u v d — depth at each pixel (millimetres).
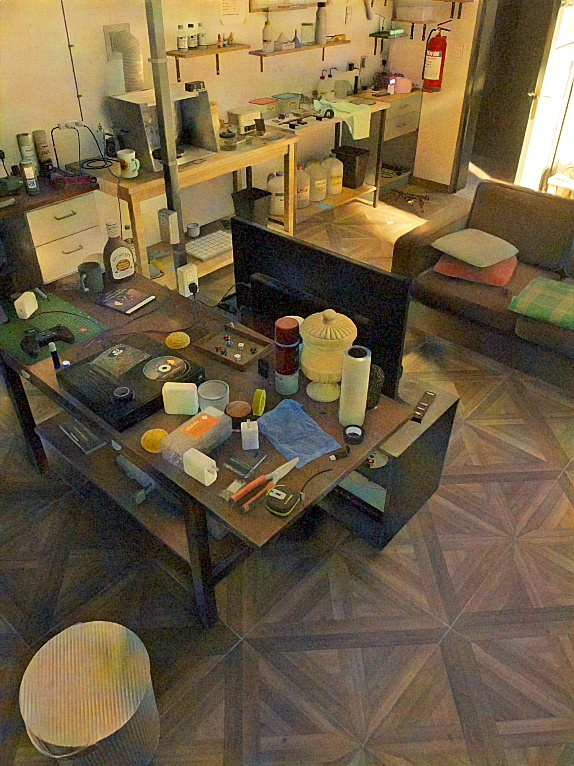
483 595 2018
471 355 3172
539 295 2778
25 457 2542
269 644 1877
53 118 3071
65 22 2904
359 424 1586
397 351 1849
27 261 3007
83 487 2407
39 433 2311
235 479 1438
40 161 3056
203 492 1404
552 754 1614
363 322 1840
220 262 3644
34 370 1791
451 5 4428
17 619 1937
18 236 2944
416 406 2010
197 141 3427
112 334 1953
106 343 1910
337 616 1956
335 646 1872
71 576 2072
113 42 3111
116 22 3107
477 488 2411
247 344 1897
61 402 1888
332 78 4548
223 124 3814
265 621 1941
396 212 4794
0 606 1974
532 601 1998
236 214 3920
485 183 3077
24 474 2462
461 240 2909
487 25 4452
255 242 2054
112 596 2010
